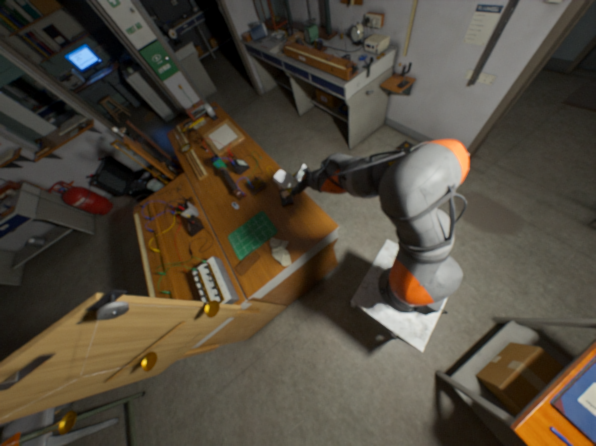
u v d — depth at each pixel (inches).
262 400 57.29
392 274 26.02
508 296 53.82
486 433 44.11
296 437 51.79
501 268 57.07
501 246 59.55
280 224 46.66
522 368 36.69
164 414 62.22
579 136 68.61
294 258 41.76
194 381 64.32
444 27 54.86
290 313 66.26
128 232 106.97
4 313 102.57
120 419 64.89
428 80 66.74
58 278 104.36
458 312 54.97
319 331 61.59
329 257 55.32
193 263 47.99
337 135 99.76
